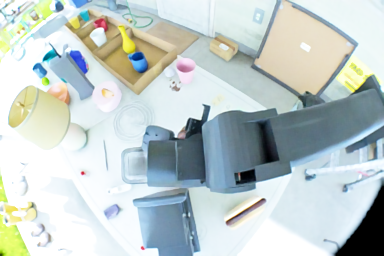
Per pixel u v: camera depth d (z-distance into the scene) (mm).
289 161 87
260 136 111
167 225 224
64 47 961
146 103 633
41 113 322
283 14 1020
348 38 638
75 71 556
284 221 704
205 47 1842
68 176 1126
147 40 834
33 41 2914
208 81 658
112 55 830
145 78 639
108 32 983
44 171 1149
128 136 559
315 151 85
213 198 401
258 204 330
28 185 1045
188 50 1843
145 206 243
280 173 84
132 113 614
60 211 920
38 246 625
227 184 94
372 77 84
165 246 197
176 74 700
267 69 1456
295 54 1127
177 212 237
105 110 619
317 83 1063
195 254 297
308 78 1124
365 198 440
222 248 296
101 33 808
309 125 99
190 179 142
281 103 1291
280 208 779
